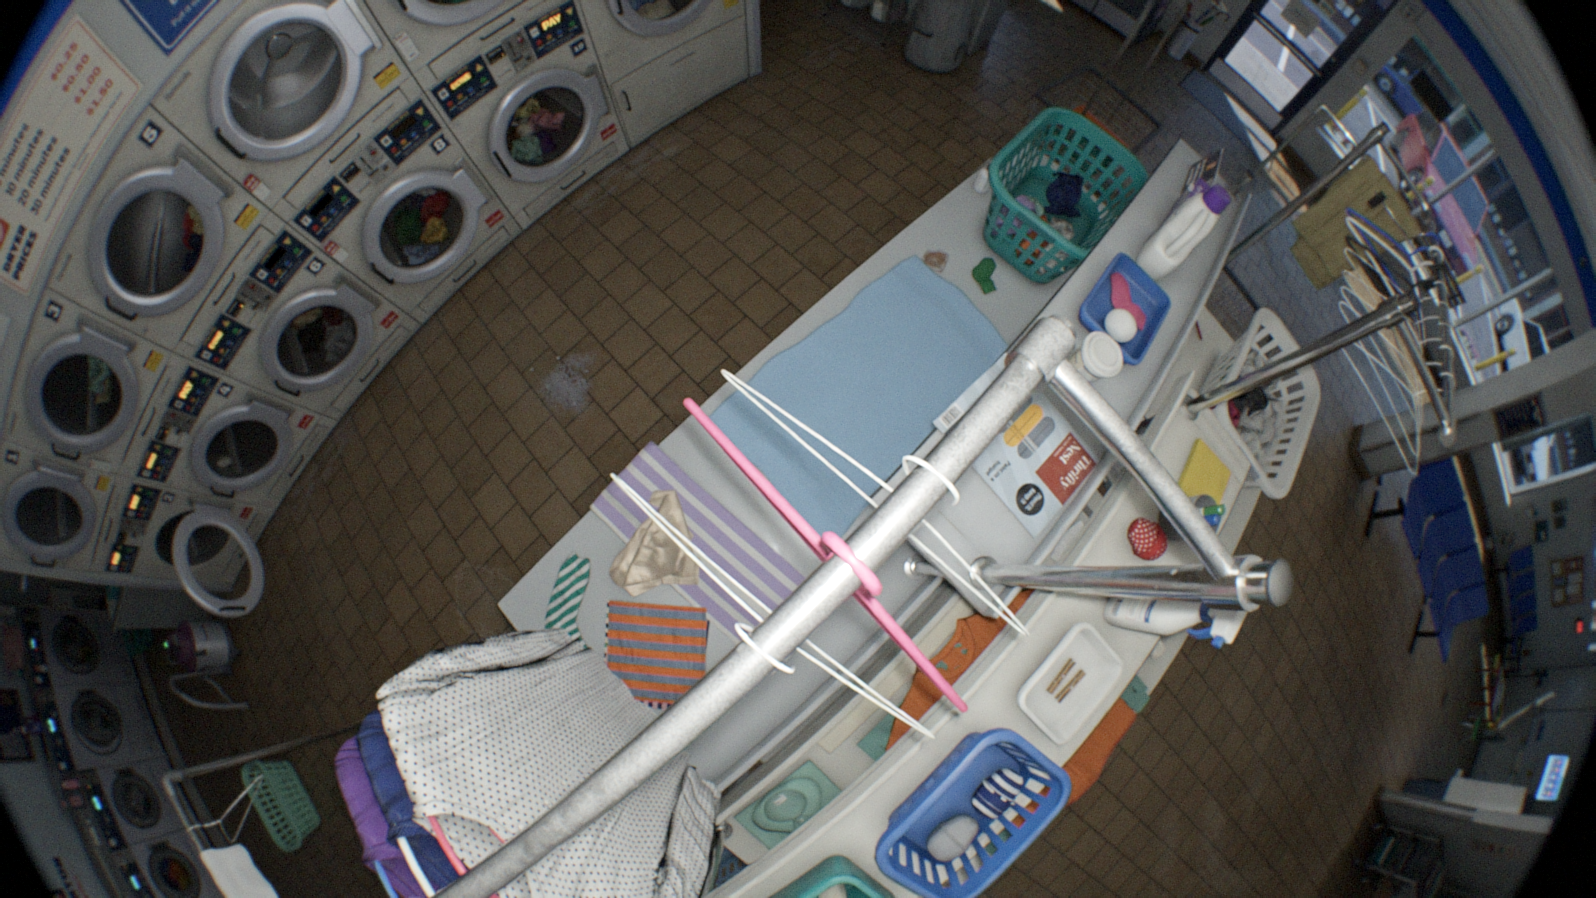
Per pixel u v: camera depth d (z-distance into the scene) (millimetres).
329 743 1778
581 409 2226
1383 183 667
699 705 245
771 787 1076
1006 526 793
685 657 1148
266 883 351
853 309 1354
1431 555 1591
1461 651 1686
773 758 1103
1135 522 757
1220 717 1858
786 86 2724
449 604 2007
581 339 2307
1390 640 1854
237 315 1271
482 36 1375
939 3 2254
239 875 306
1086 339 768
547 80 1772
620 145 2498
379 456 2165
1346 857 1381
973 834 622
